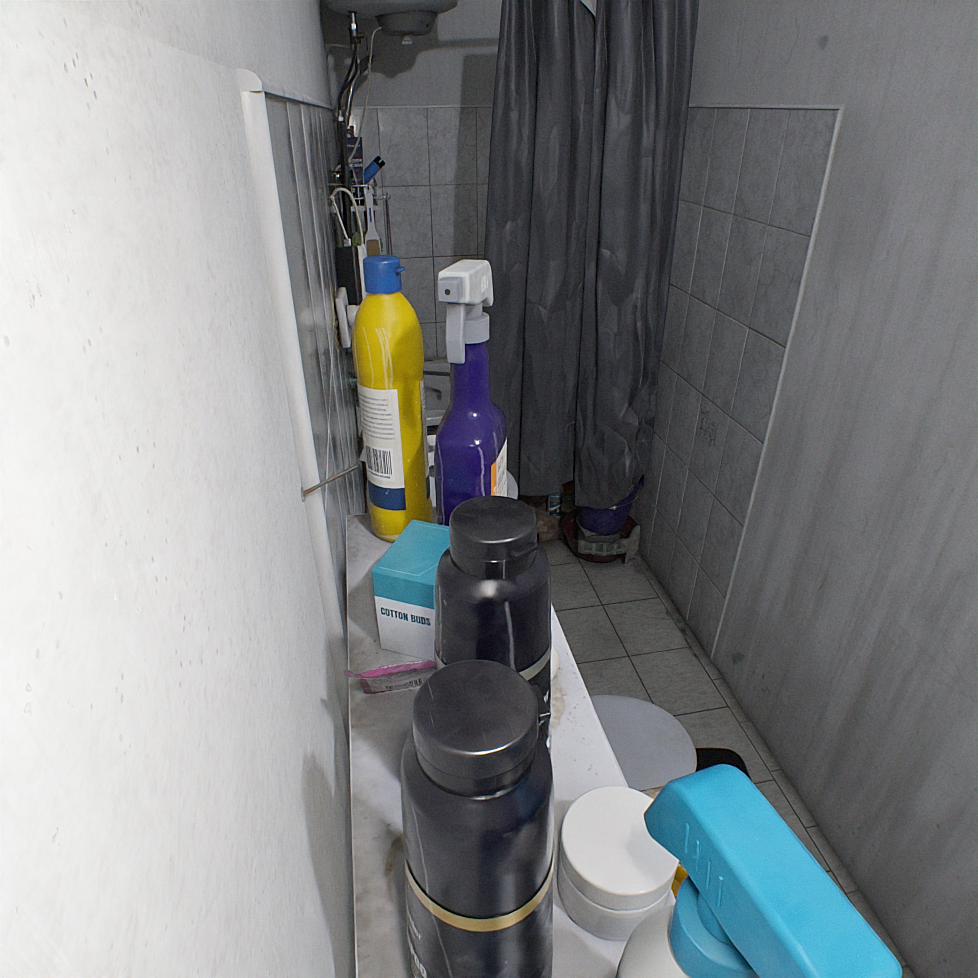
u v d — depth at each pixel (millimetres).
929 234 1339
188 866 157
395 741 471
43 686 102
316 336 638
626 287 2368
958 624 1354
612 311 2402
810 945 158
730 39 1963
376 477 648
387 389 596
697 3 2011
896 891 1571
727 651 2336
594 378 2582
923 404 1403
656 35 2041
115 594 134
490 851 211
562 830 357
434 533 553
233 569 242
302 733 362
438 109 2690
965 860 1360
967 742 1346
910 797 1514
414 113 2682
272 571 324
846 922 163
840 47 1521
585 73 2052
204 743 183
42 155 117
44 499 109
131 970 118
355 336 584
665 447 2693
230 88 325
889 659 1560
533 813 214
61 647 109
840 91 1541
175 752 159
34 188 113
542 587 321
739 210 2007
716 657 2419
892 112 1394
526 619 319
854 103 1501
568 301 2442
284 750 303
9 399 100
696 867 198
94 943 106
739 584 2223
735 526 2209
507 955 244
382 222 2874
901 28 1338
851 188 1546
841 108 1533
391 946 352
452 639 324
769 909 168
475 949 240
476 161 2819
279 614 331
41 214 115
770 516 2013
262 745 258
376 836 408
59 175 124
